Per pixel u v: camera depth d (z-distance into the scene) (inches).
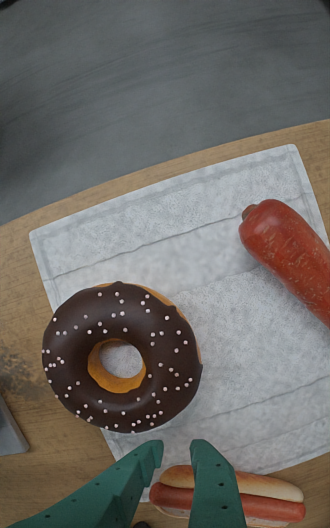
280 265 6.24
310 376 7.69
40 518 2.31
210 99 41.51
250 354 7.81
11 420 8.48
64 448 8.59
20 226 8.29
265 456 7.93
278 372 7.77
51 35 43.09
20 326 8.46
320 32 38.71
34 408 8.60
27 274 8.34
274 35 39.67
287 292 7.64
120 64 42.38
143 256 7.93
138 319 6.42
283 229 5.95
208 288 7.82
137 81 42.33
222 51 40.76
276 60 40.02
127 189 7.95
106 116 43.08
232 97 41.18
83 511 2.49
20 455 8.80
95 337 6.63
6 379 8.60
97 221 7.99
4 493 9.05
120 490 2.89
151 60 41.90
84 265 8.09
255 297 7.72
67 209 8.13
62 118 43.72
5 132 44.75
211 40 40.78
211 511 2.38
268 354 7.77
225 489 2.70
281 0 38.89
